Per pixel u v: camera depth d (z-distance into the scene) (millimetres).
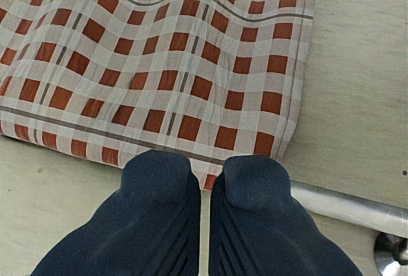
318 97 352
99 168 347
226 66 291
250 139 261
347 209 235
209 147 259
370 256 285
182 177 88
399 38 370
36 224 330
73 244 73
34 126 287
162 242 76
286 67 282
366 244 289
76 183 343
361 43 373
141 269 67
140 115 276
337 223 299
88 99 290
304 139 335
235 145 260
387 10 387
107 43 315
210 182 257
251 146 260
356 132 331
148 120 272
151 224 78
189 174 94
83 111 284
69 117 283
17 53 329
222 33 303
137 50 310
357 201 236
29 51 305
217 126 267
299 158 327
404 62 357
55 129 282
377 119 334
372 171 314
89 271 66
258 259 69
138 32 320
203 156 257
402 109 336
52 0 335
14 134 296
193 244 96
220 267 94
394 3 390
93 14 315
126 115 279
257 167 87
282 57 285
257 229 78
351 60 365
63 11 311
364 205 234
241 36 308
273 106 270
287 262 68
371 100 343
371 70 357
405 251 258
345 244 291
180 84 275
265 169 87
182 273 91
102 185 339
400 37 370
